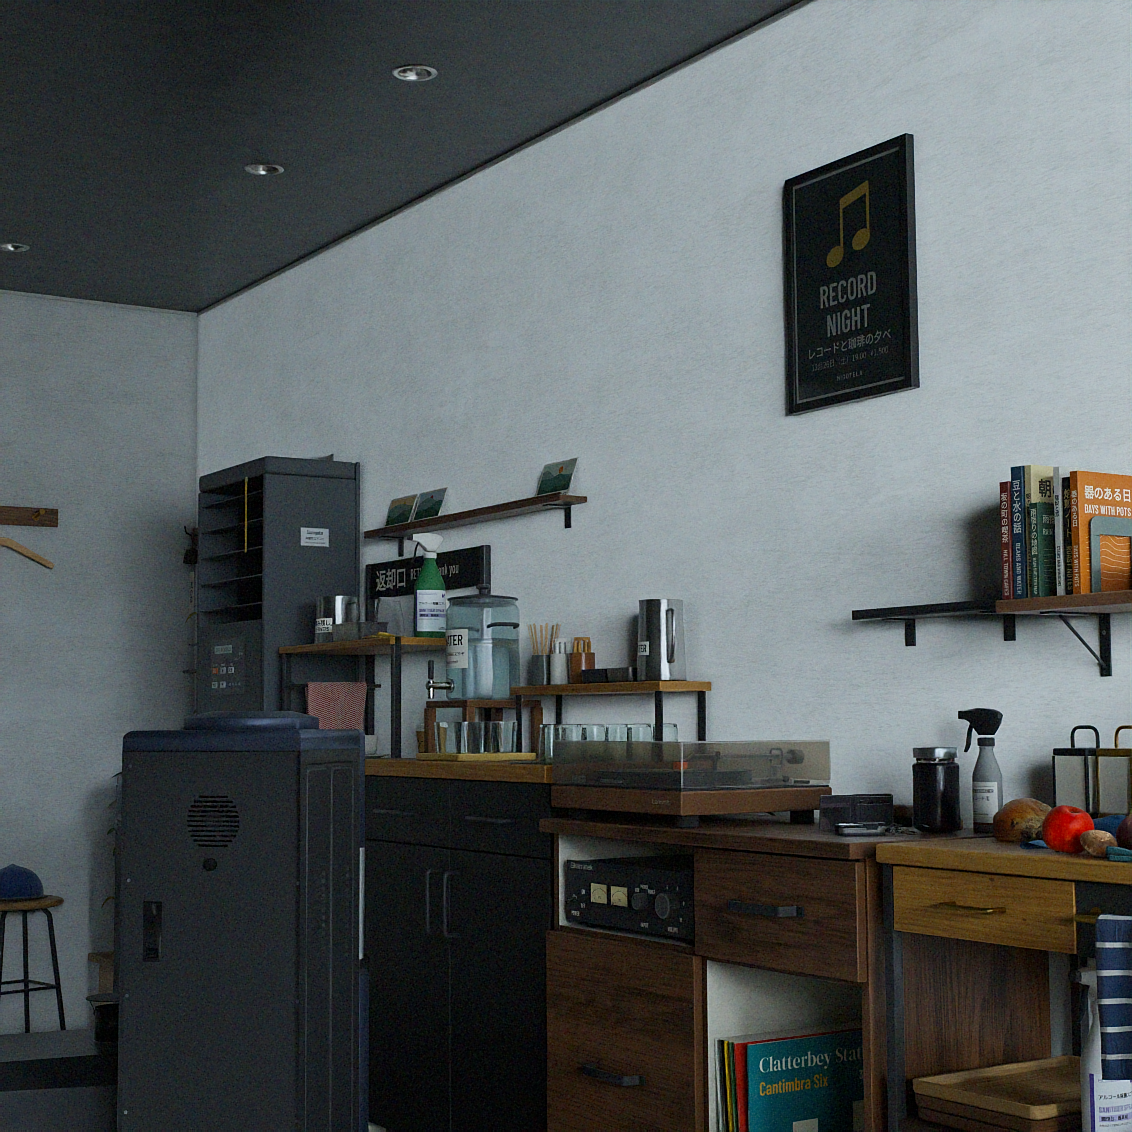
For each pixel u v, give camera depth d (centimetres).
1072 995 291.7
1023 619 306.9
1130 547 282.2
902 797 329.6
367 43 383.0
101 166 466.2
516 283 452.1
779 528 362.1
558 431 432.9
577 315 427.9
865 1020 275.0
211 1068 335.4
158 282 589.1
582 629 420.6
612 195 417.5
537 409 441.3
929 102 331.1
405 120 432.2
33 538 597.1
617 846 355.9
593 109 424.4
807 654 353.4
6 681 588.8
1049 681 301.5
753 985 313.2
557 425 433.3
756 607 367.2
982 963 287.4
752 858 296.1
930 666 325.0
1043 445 304.7
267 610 500.3
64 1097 383.6
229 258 559.3
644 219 406.2
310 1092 334.5
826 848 279.0
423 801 399.1
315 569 509.0
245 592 536.8
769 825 321.4
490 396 460.7
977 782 298.2
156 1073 338.1
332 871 347.9
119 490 613.9
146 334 623.2
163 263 564.9
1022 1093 263.8
